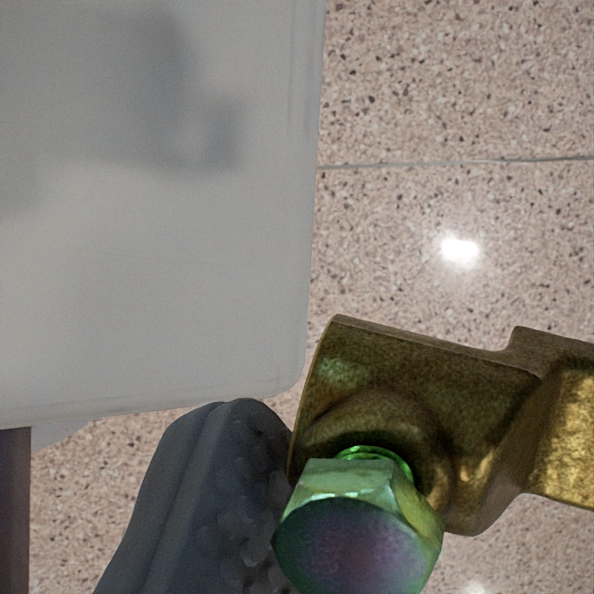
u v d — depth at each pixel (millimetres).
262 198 236
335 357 87
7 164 212
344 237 1096
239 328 253
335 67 993
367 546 72
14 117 207
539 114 1104
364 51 995
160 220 230
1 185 213
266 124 227
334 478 73
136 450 1143
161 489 84
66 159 216
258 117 226
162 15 207
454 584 1460
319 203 1064
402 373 86
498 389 85
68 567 1194
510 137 1106
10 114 207
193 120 221
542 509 1444
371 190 1078
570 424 96
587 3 1055
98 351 242
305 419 85
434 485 81
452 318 1207
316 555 74
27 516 717
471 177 1115
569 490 99
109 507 1171
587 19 1065
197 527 77
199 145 224
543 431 96
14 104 206
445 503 82
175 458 88
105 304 236
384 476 72
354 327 91
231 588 78
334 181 1057
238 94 222
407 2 985
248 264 244
